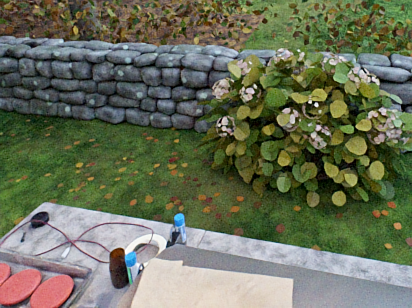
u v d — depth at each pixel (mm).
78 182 2634
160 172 2728
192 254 772
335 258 947
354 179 2162
